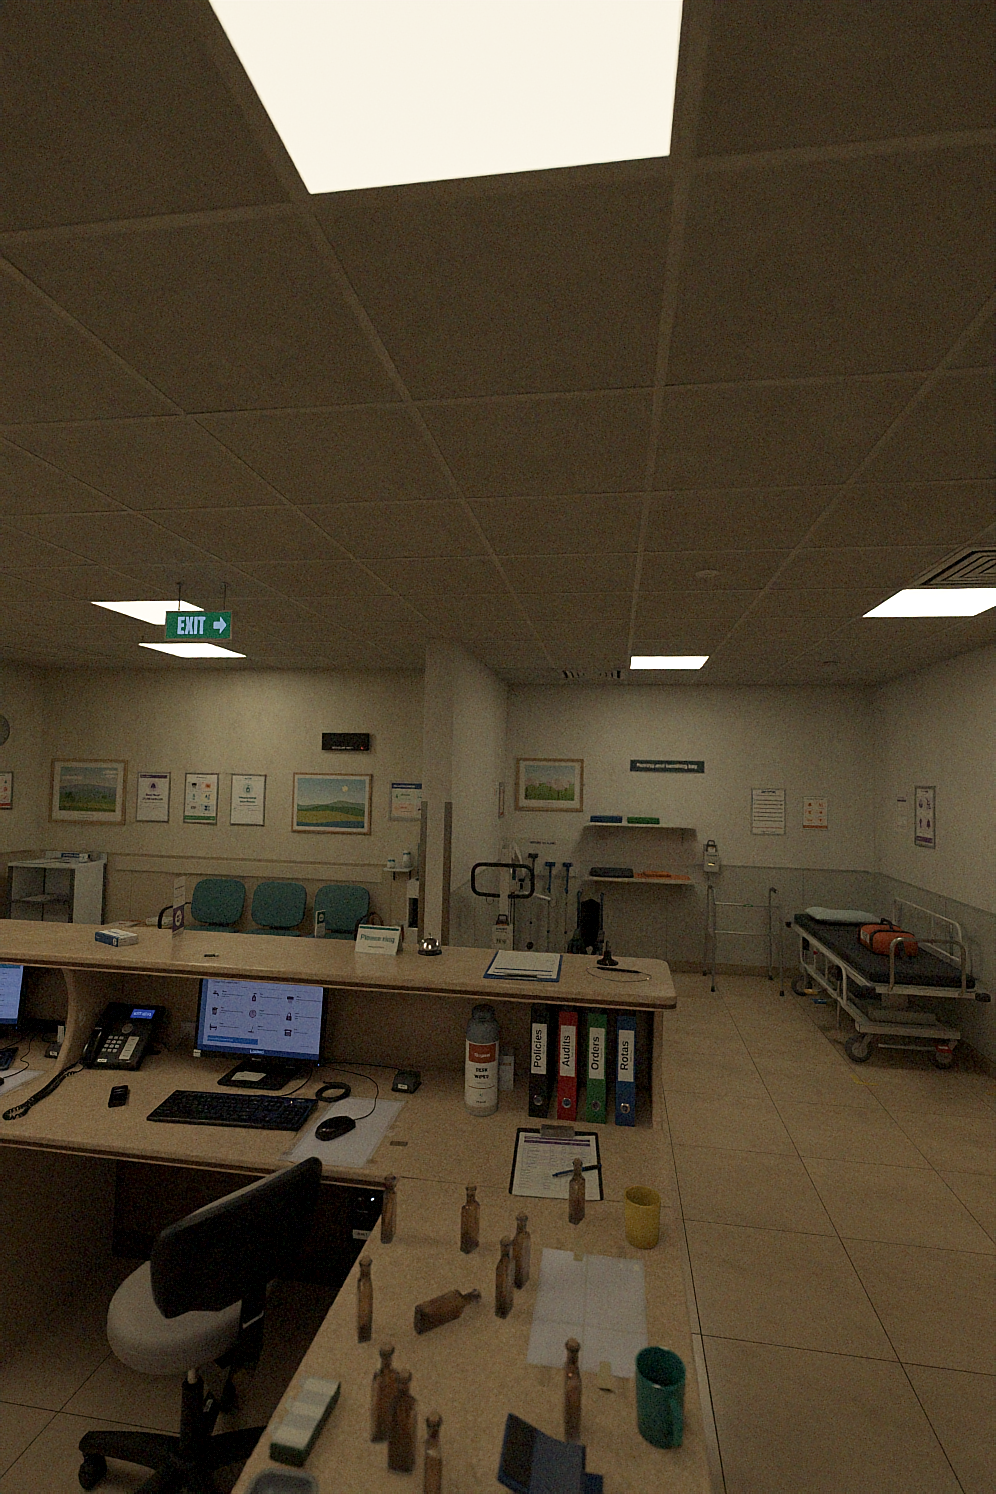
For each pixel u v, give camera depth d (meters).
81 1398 1.981
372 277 1.290
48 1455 1.815
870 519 2.409
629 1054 2.041
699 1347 2.211
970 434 1.812
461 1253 1.476
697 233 1.168
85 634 4.849
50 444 1.991
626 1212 1.527
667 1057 4.515
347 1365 1.191
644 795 6.676
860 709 6.420
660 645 4.755
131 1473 1.774
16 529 2.709
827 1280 2.522
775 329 1.411
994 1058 4.302
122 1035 2.385
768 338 1.440
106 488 2.297
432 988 2.072
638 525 2.518
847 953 4.758
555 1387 1.157
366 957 2.308
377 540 2.747
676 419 1.772
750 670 5.731
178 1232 1.448
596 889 6.705
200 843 6.259
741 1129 3.603
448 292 1.325
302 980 2.133
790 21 0.839
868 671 5.640
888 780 6.046
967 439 1.839
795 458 1.969
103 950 2.318
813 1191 3.070
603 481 2.152
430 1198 1.665
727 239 1.179
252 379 1.636
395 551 2.877
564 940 6.730
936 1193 3.077
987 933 4.408
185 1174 2.537
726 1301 2.409
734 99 0.937
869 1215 2.909
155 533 2.726
